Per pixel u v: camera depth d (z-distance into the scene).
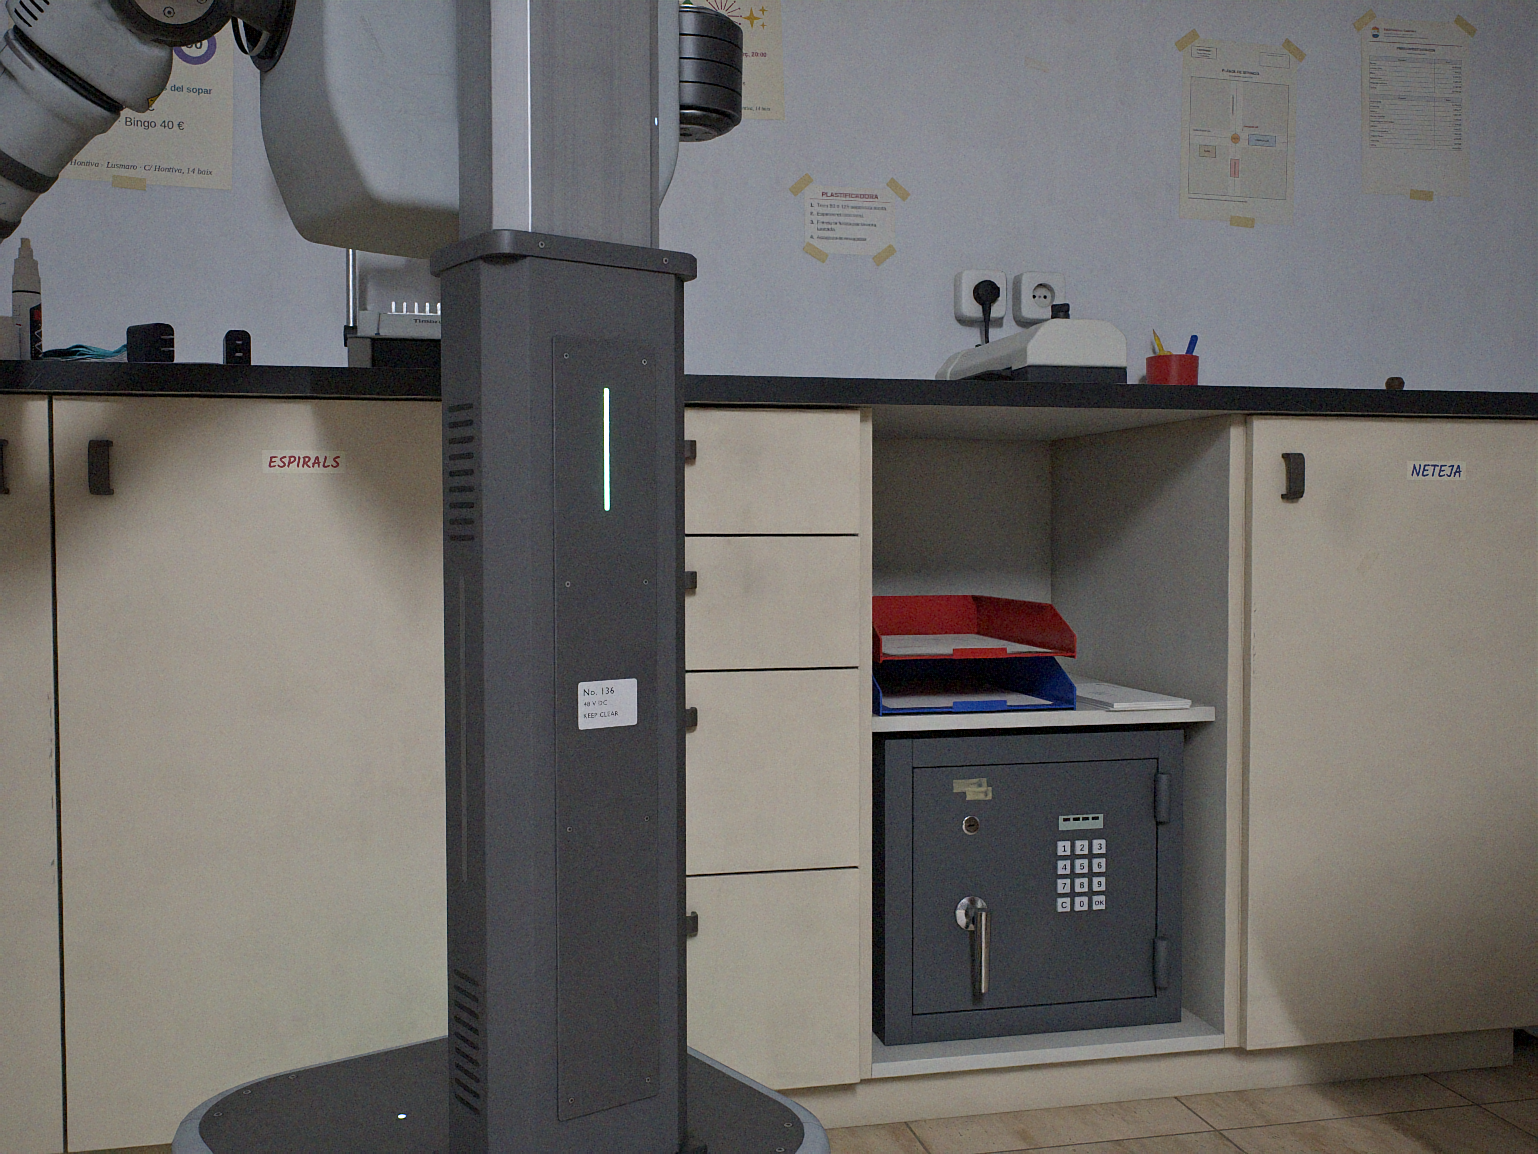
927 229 2.290
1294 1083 1.875
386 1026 1.578
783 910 1.669
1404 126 2.464
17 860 1.492
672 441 1.009
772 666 1.656
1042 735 1.805
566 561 0.959
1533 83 2.515
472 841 0.974
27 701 1.489
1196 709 1.824
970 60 2.296
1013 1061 1.757
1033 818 1.808
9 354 1.511
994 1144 1.698
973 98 2.299
